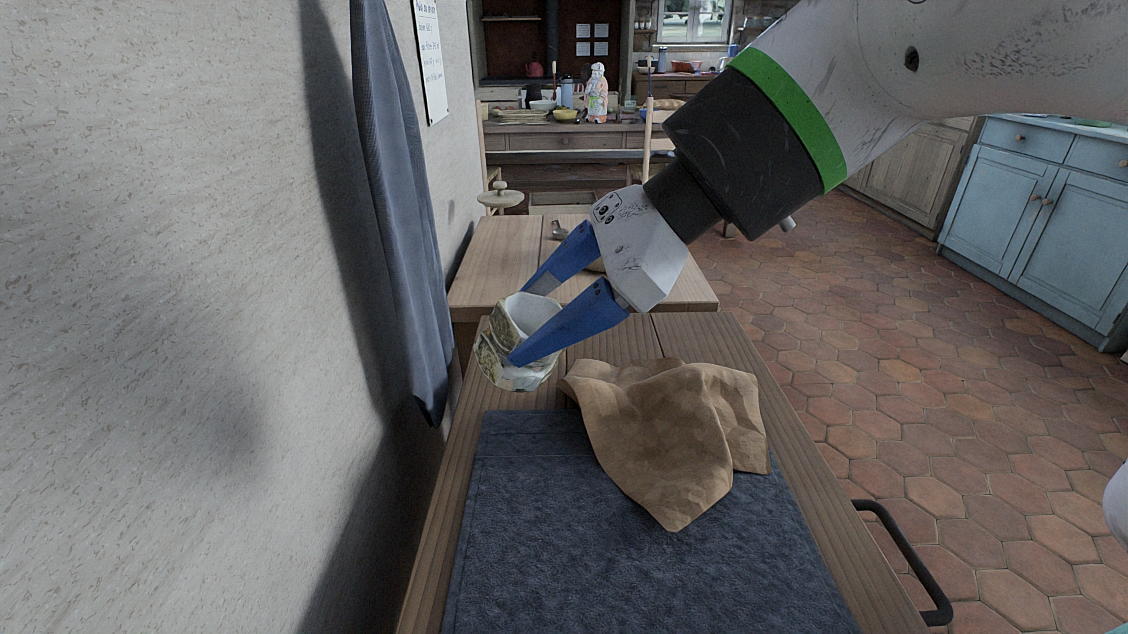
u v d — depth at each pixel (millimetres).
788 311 2455
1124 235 1979
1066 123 2236
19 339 212
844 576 436
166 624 288
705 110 282
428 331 654
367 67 466
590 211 378
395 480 695
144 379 279
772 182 275
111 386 258
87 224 245
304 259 459
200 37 326
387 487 664
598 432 564
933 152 3192
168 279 298
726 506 500
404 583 725
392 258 533
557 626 399
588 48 5344
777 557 450
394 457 693
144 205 281
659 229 301
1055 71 149
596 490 521
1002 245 2573
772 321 2370
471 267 1041
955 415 1767
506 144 3035
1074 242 2190
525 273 1012
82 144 242
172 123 302
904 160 3473
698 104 288
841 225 3556
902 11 185
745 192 277
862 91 247
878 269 2883
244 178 373
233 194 360
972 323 2332
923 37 178
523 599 419
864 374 1992
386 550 653
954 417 1758
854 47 233
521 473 542
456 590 427
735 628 395
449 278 1058
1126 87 147
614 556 454
